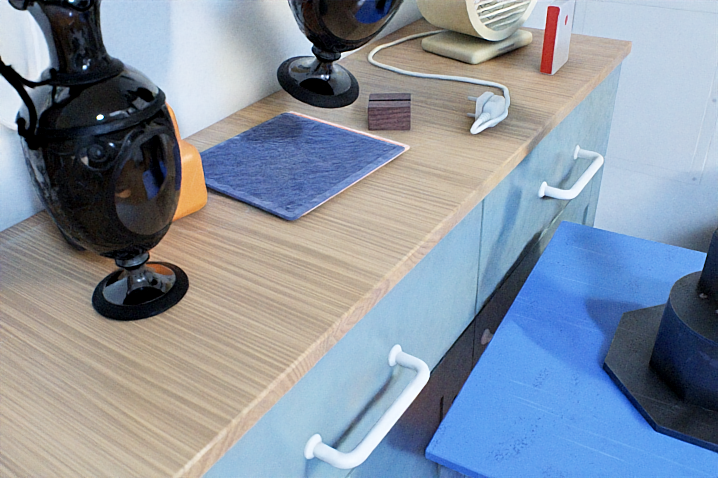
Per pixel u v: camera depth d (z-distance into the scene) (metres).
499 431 0.620
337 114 0.867
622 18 1.332
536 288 0.793
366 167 0.724
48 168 0.456
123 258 0.521
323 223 0.650
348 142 0.777
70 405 0.467
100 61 0.456
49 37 0.440
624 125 1.430
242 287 0.571
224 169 0.733
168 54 0.772
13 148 0.650
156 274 0.567
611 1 1.330
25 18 0.625
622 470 0.580
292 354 0.501
